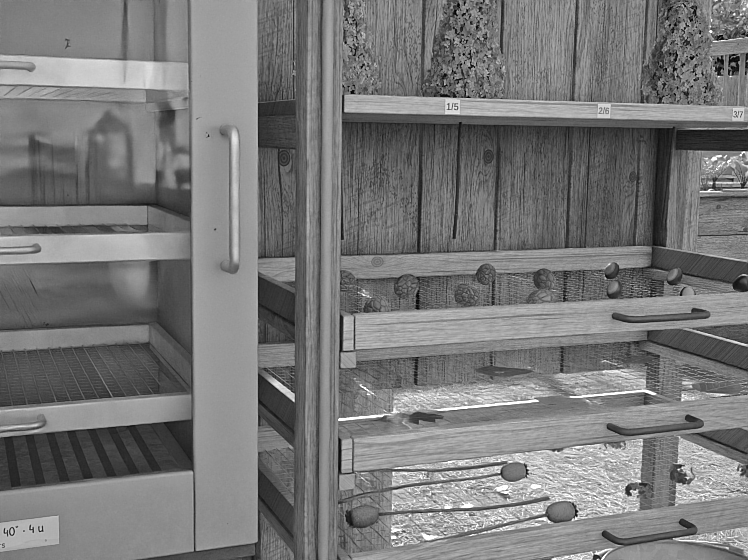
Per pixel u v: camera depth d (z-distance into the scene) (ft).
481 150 5.818
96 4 4.788
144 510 3.465
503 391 12.383
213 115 3.374
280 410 4.415
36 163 4.781
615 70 6.085
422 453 3.837
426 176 5.709
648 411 4.214
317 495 3.695
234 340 3.505
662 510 4.323
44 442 4.217
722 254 14.921
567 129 6.014
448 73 4.902
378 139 5.570
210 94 3.361
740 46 22.996
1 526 3.291
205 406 3.497
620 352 6.374
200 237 3.412
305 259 3.565
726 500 4.459
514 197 5.940
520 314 3.918
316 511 3.702
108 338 4.960
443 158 5.734
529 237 6.015
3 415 3.442
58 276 4.886
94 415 3.557
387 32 5.507
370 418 5.677
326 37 3.439
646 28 6.137
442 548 3.925
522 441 3.999
